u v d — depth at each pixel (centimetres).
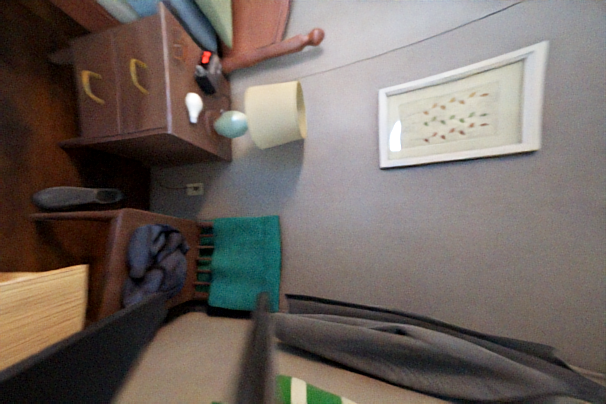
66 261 94.5
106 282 67.6
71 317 39.1
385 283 87.4
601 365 71.6
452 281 80.6
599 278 71.4
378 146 89.5
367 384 59.6
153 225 76.6
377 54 90.6
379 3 91.5
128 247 72.2
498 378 55.9
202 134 88.0
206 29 96.7
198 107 79.4
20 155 85.3
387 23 90.2
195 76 84.3
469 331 61.6
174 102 74.6
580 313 72.3
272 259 94.4
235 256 98.1
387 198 87.9
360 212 91.1
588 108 73.0
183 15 86.4
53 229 91.2
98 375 7.1
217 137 95.3
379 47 90.7
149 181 130.5
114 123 82.0
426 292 83.0
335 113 95.7
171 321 97.2
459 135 80.7
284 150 103.2
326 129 96.8
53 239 91.1
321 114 97.7
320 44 98.8
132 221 74.7
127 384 64.0
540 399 61.0
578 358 72.6
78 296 39.7
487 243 77.9
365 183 90.8
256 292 92.8
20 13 91.5
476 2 81.9
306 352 72.1
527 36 77.5
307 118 99.8
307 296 76.7
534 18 77.4
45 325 36.5
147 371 67.9
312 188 98.2
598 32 73.7
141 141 83.0
